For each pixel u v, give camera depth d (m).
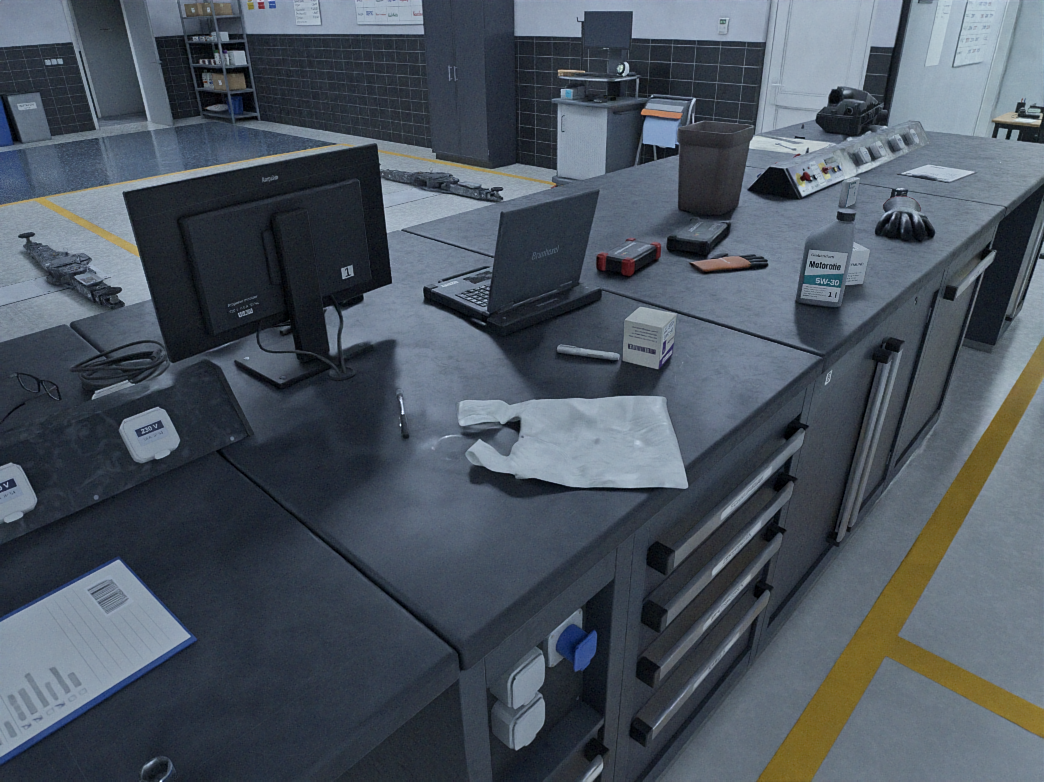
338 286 1.519
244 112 12.218
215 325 1.325
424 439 1.226
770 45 5.914
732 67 6.130
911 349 2.205
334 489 1.102
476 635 0.845
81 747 0.712
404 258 2.103
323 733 0.728
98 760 0.700
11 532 1.003
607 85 7.080
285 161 1.361
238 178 1.298
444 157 8.536
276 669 0.801
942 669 1.953
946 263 2.079
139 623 0.858
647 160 7.082
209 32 12.174
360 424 1.273
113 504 1.074
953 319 2.588
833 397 1.715
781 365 1.453
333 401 1.348
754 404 1.314
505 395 1.359
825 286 1.698
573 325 1.647
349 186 1.461
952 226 2.339
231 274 1.319
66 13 10.862
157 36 11.948
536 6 7.326
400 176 7.440
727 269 1.960
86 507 1.068
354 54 9.687
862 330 1.629
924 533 2.463
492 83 7.639
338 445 1.213
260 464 1.165
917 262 2.015
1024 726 1.785
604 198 2.711
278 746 0.715
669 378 1.410
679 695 1.464
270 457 1.183
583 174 6.552
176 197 1.221
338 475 1.135
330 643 0.834
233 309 1.344
